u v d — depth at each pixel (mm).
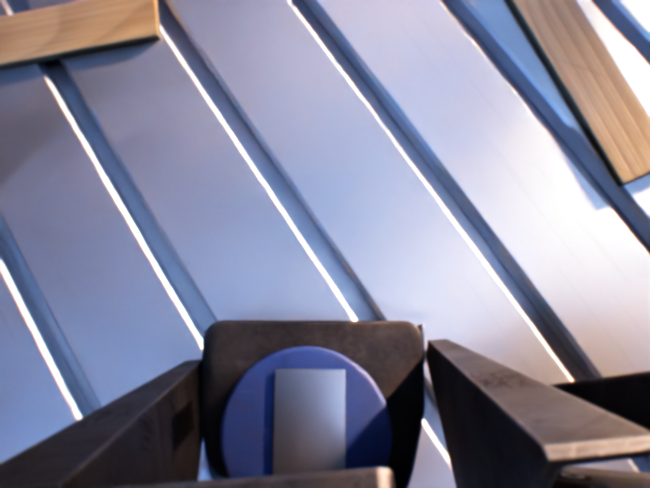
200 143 220
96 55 231
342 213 211
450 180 213
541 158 212
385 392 161
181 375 152
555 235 205
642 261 201
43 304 221
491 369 129
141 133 222
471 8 228
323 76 224
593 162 214
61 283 210
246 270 207
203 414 163
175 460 136
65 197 218
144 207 228
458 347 159
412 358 163
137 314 206
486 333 198
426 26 227
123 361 202
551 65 216
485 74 220
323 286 205
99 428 108
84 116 238
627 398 110
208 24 232
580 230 205
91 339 205
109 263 211
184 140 220
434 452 190
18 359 204
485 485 115
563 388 125
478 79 220
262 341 166
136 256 211
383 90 222
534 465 84
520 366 195
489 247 217
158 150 220
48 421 199
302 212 224
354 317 203
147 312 206
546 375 194
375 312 208
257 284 206
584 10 225
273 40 229
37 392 201
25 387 202
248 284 206
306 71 225
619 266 201
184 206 214
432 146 215
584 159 218
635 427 84
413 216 209
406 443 158
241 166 217
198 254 210
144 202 217
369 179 213
